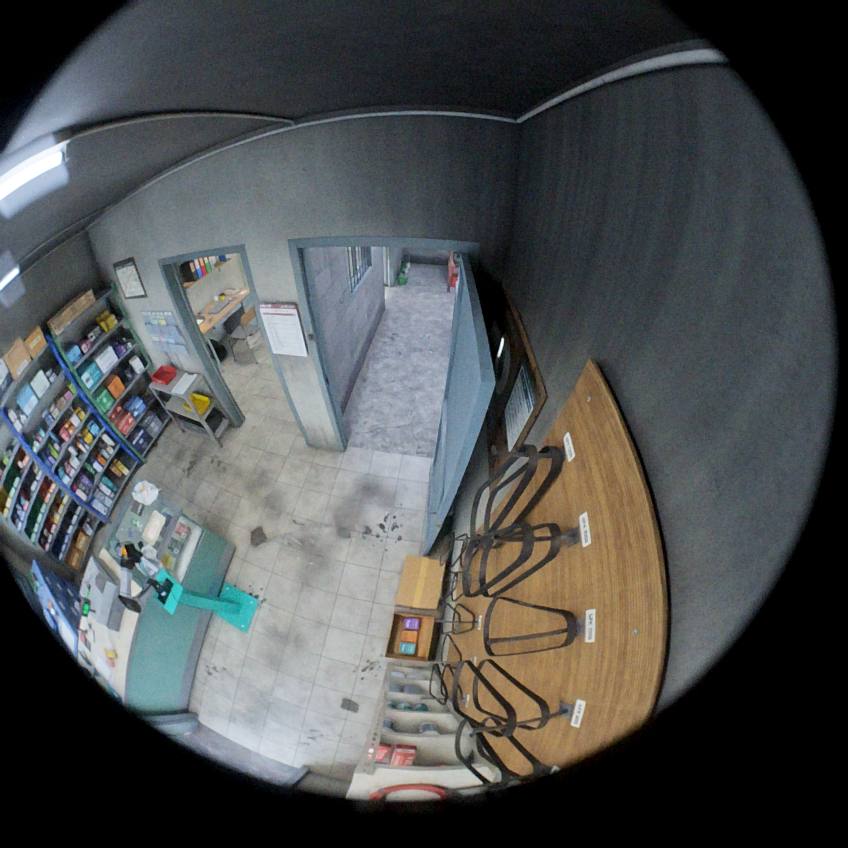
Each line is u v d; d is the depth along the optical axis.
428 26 0.243
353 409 3.182
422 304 5.151
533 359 0.820
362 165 1.108
